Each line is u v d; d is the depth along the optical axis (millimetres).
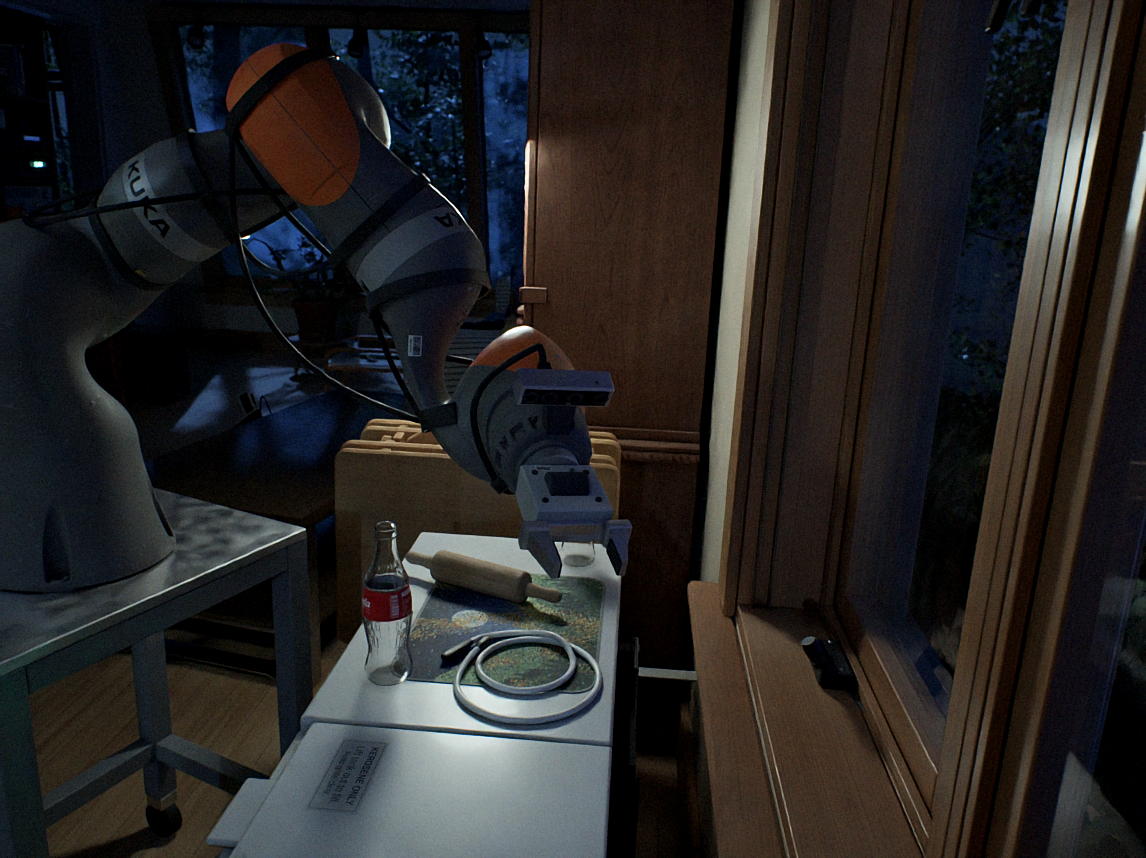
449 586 1169
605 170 1634
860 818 795
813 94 1031
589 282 1688
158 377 4574
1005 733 645
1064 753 598
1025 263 657
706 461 1788
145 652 1501
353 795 765
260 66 881
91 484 1101
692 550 2009
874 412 1064
